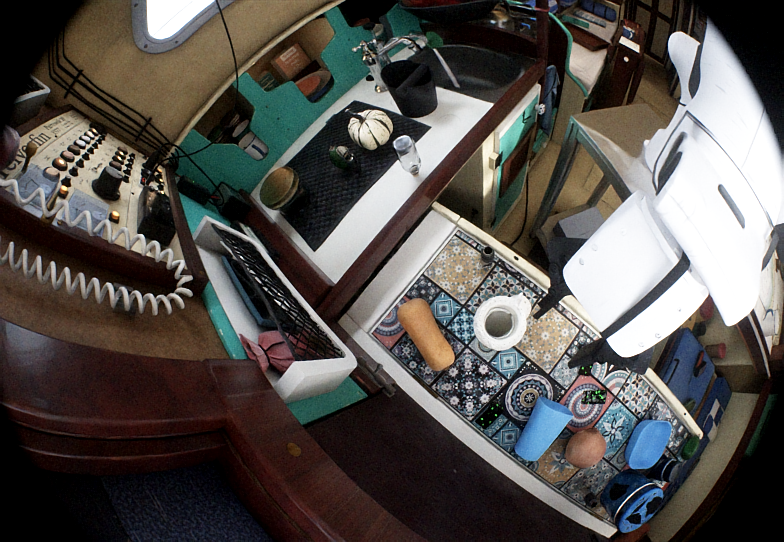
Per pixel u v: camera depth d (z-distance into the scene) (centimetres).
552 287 20.1
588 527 20.1
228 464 12.0
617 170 39.4
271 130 59.0
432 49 62.7
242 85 44.1
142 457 6.4
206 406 12.3
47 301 5.4
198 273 23.2
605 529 17.6
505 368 38.3
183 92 35.1
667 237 8.1
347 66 59.9
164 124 36.6
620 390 29.2
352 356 30.3
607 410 29.1
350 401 28.8
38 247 5.4
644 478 16.6
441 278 46.2
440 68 70.2
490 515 18.5
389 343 46.1
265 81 66.9
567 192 118.9
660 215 5.4
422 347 39.8
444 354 38.3
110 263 13.4
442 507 17.2
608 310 14.0
